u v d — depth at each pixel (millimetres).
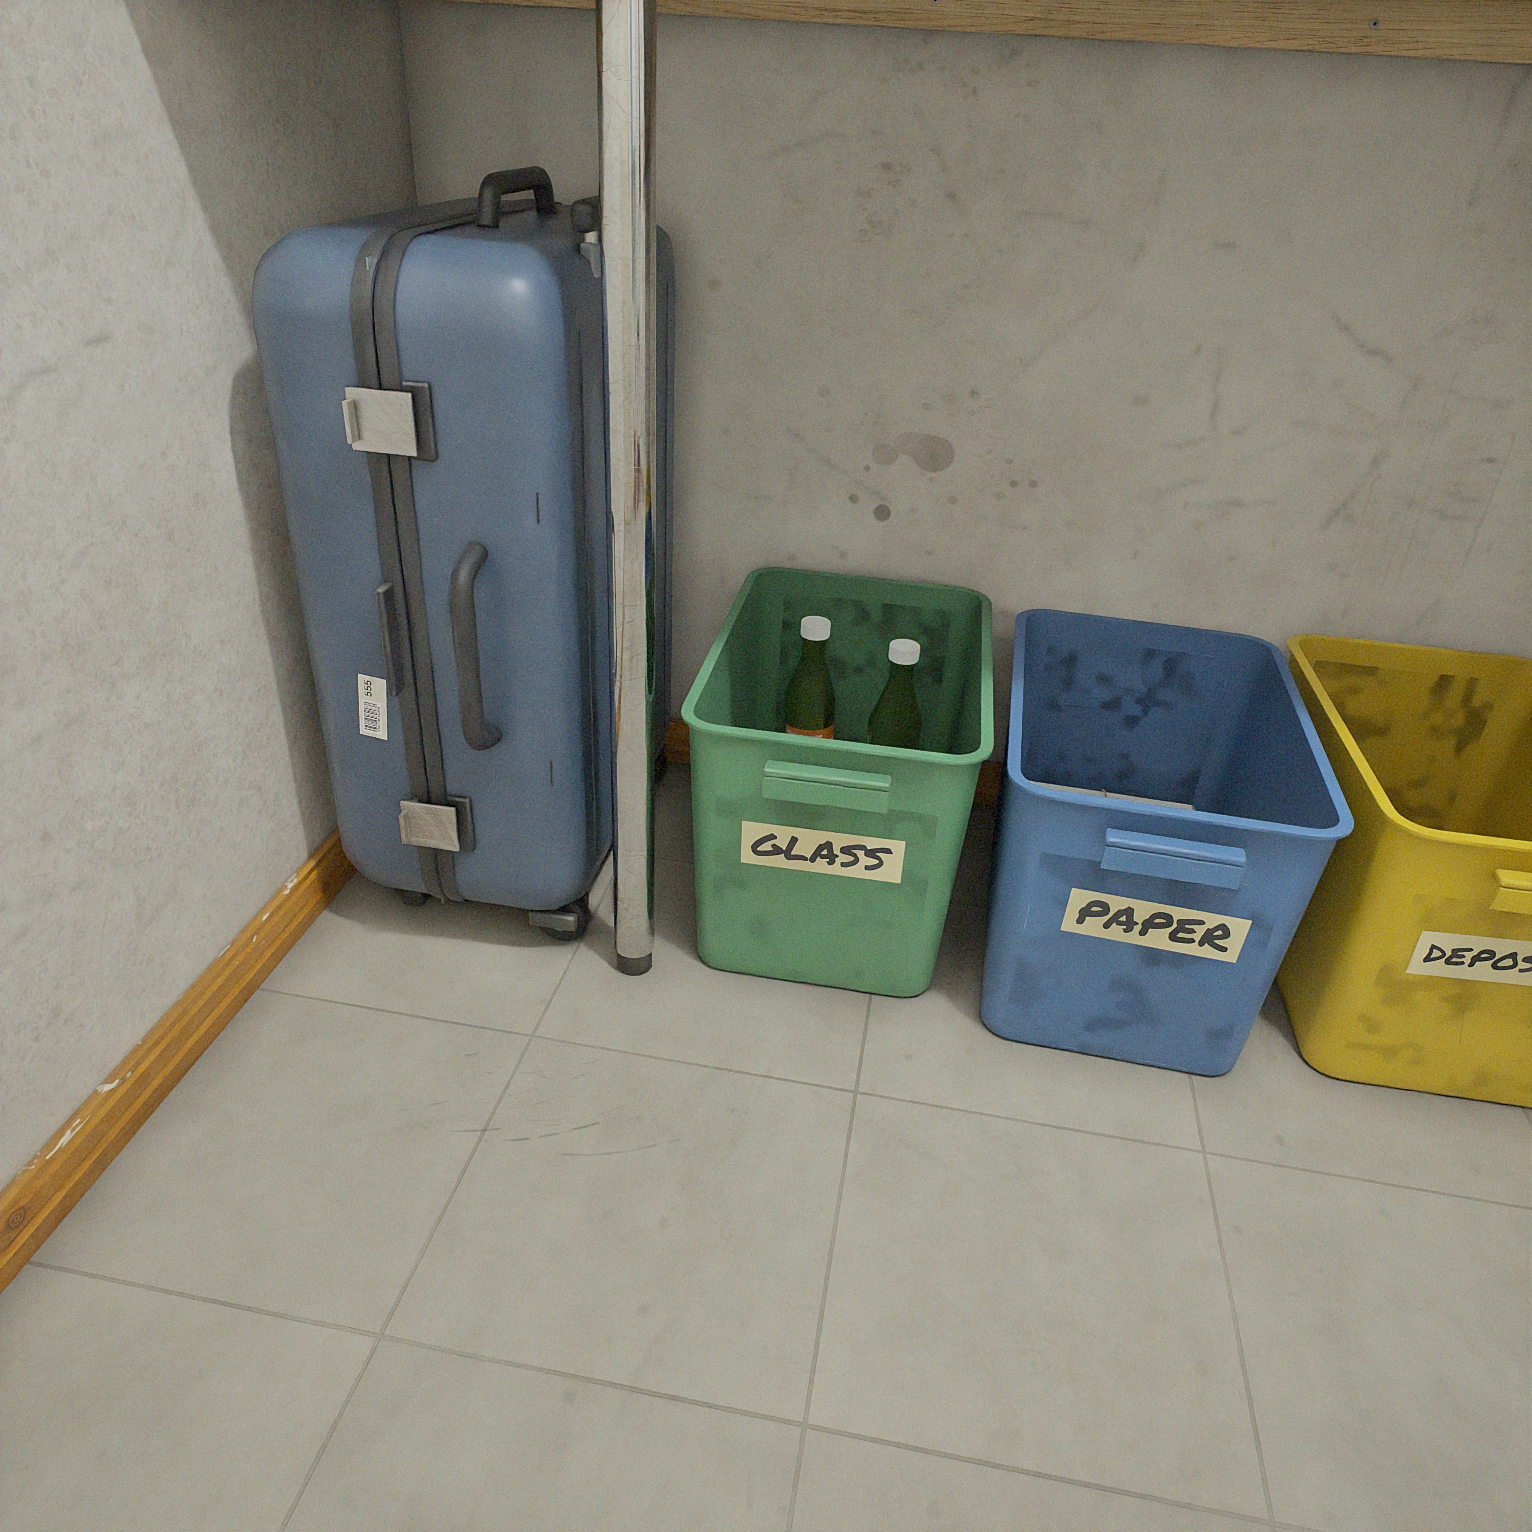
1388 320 1122
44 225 747
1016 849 986
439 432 884
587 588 1005
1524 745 1229
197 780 988
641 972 1148
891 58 1085
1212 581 1280
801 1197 931
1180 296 1143
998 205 1131
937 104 1097
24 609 775
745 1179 943
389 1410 766
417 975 1131
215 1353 793
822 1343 824
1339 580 1255
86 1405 758
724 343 1243
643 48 743
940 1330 838
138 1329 805
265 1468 731
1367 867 980
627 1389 787
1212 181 1089
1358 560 1241
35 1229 848
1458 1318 870
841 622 1347
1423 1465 773
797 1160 963
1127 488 1246
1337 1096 1060
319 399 888
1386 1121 1037
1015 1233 913
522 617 956
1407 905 959
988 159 1112
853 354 1226
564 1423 765
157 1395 766
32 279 744
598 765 1122
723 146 1147
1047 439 1234
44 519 781
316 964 1137
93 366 806
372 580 961
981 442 1248
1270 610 1285
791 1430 770
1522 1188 980
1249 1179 972
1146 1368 821
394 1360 796
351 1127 966
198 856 1004
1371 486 1201
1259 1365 828
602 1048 1060
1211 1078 1071
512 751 1024
